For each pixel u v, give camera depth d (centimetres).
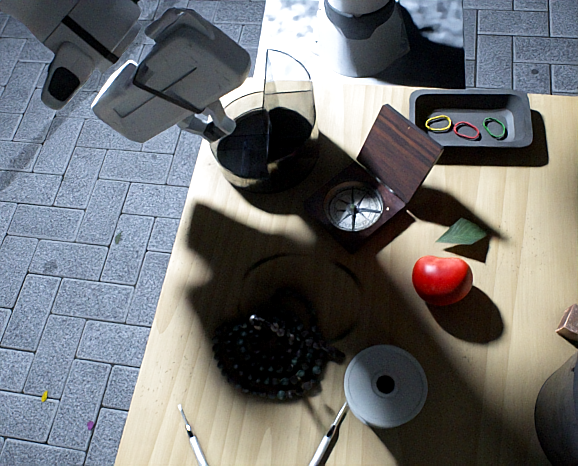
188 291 64.0
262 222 66.8
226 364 59.9
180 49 47.7
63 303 144.9
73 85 49.3
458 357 57.7
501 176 66.1
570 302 58.9
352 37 89.8
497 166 66.7
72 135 168.0
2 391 136.8
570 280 59.9
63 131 169.1
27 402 134.7
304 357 59.4
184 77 50.7
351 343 59.5
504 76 161.0
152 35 48.8
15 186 162.3
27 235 155.0
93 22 46.5
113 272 147.3
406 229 64.4
